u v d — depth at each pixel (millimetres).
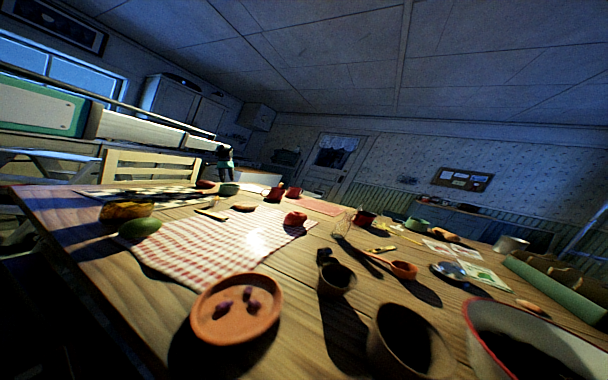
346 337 205
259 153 3211
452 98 1582
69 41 1330
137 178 1711
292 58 1416
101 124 251
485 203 1896
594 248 1518
